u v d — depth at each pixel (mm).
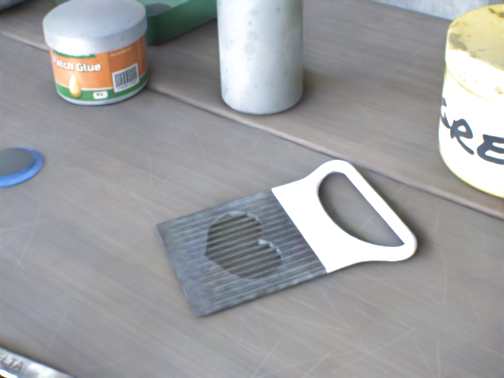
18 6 619
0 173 411
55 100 485
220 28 448
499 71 354
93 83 467
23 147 438
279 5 427
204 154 427
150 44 548
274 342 310
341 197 390
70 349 310
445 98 398
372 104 467
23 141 445
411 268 344
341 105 467
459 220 371
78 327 321
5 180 410
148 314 326
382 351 304
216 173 411
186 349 309
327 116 456
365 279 339
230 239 365
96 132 451
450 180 399
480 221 370
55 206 392
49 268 352
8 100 487
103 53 459
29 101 485
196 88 491
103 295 336
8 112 474
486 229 365
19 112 474
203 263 347
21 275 349
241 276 344
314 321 319
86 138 445
